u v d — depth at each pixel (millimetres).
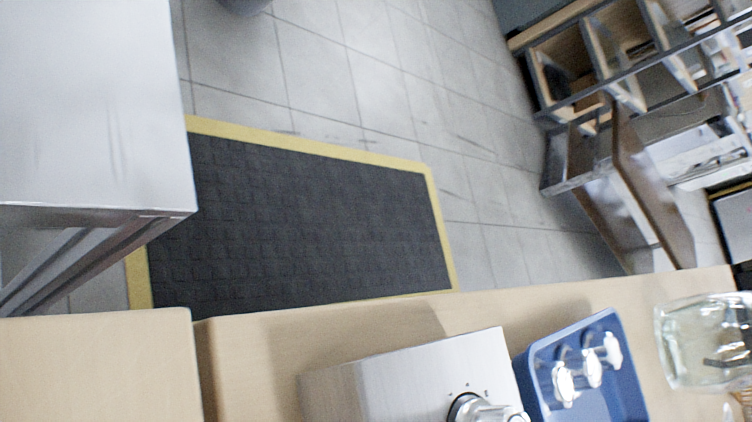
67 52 369
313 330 318
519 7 3136
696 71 3081
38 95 345
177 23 1414
